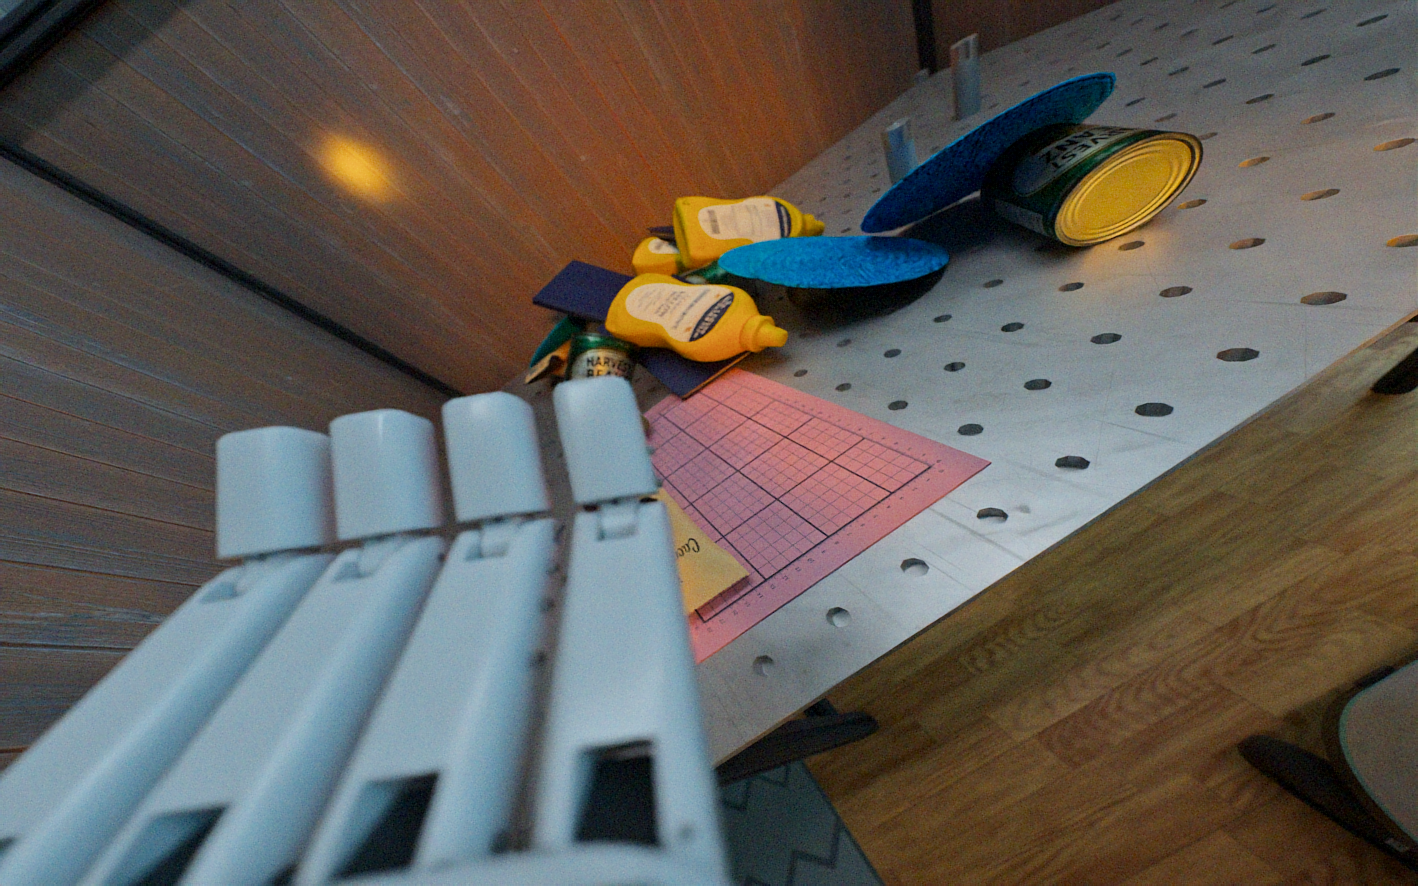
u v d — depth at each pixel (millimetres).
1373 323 172
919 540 207
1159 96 353
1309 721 501
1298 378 172
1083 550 725
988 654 696
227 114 468
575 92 575
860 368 315
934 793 619
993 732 631
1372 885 420
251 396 365
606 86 584
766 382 361
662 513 64
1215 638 582
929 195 354
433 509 70
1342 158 229
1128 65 415
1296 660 535
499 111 556
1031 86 498
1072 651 646
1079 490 186
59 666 152
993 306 288
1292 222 219
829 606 207
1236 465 696
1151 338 216
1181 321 214
